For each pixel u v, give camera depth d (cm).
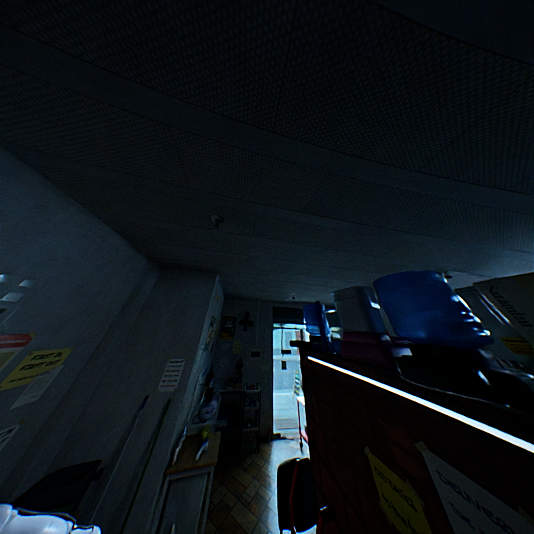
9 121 80.1
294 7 49.2
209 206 118.1
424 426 53.6
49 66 63.1
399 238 147.3
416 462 55.4
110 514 128.1
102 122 75.8
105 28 54.7
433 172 90.9
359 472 75.6
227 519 185.4
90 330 148.0
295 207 115.6
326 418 100.2
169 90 64.5
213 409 215.7
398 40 53.9
